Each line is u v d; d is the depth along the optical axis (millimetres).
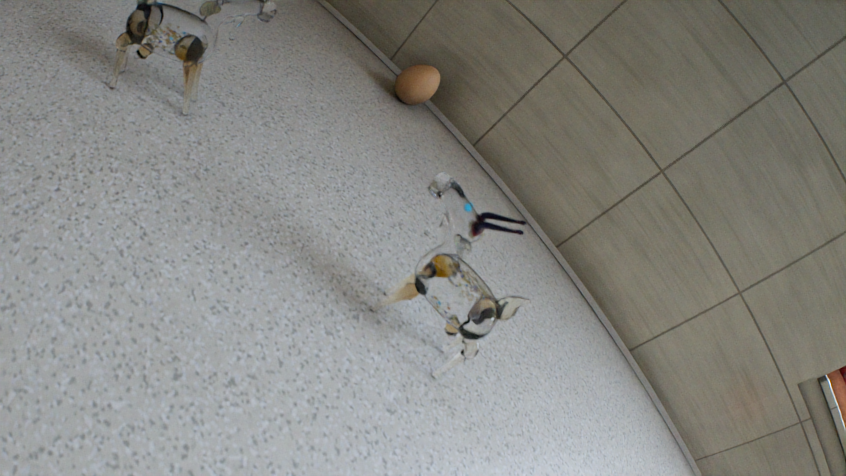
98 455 146
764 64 247
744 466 428
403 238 313
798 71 231
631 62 319
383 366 248
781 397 369
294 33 376
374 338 254
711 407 429
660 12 278
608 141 372
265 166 265
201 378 185
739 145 298
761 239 323
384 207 317
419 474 230
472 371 292
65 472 136
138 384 167
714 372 410
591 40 329
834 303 297
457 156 437
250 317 212
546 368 350
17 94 177
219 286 209
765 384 377
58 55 203
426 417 250
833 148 242
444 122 458
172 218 209
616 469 353
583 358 399
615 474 349
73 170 185
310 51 374
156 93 238
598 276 448
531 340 354
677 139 331
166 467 160
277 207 255
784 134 266
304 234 258
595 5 308
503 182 460
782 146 272
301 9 416
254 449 185
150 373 172
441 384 269
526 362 335
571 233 443
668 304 413
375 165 337
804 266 305
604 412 381
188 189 223
